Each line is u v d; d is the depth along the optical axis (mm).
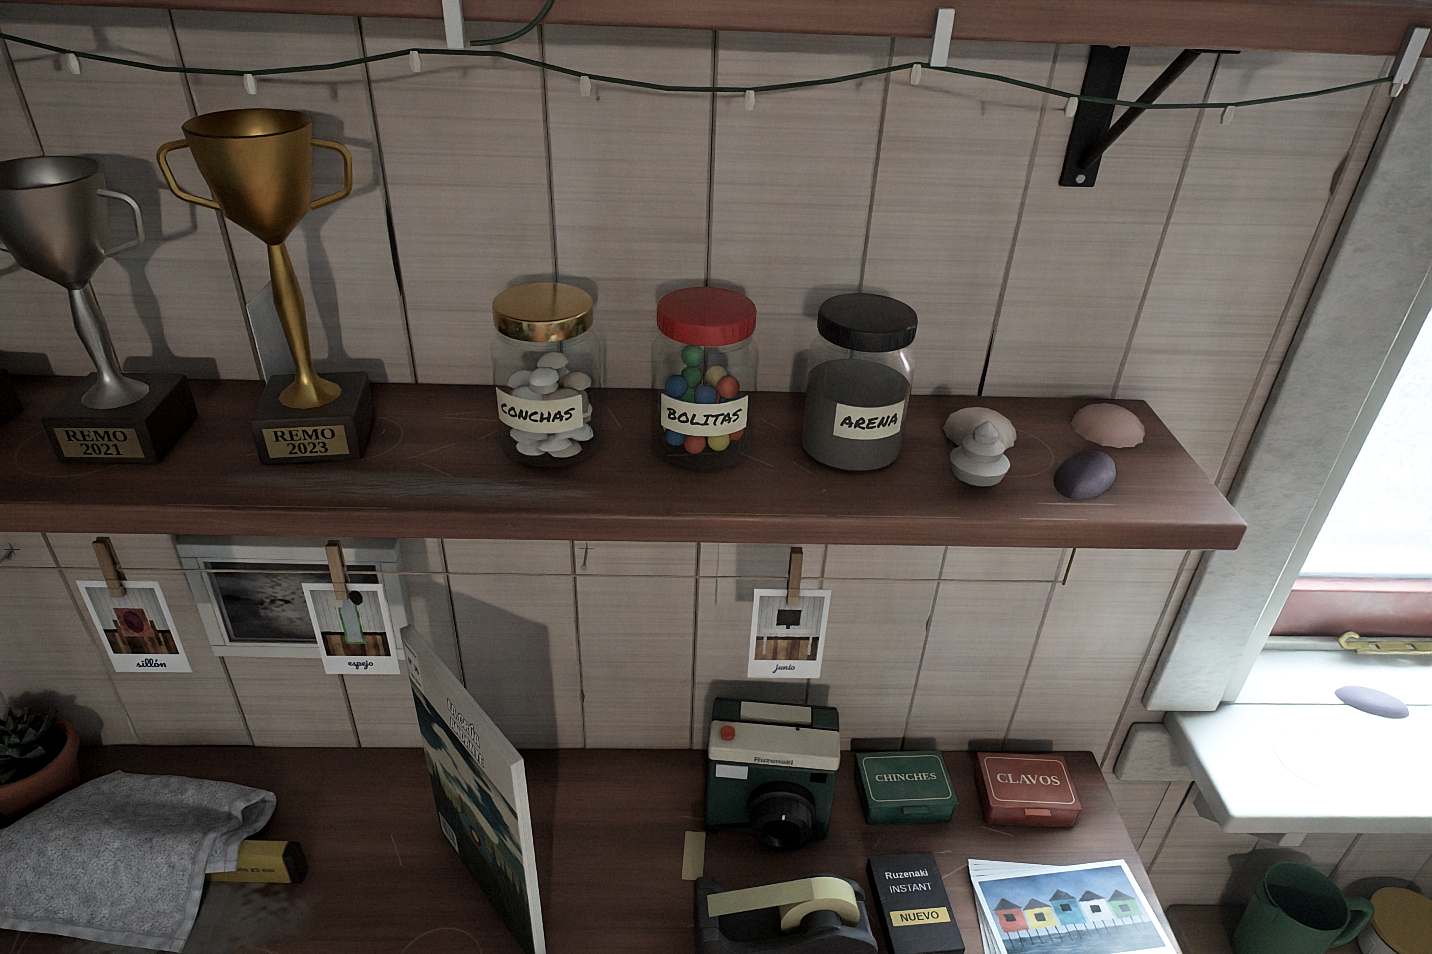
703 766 951
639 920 813
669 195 650
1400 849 1103
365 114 615
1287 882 1079
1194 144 639
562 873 847
